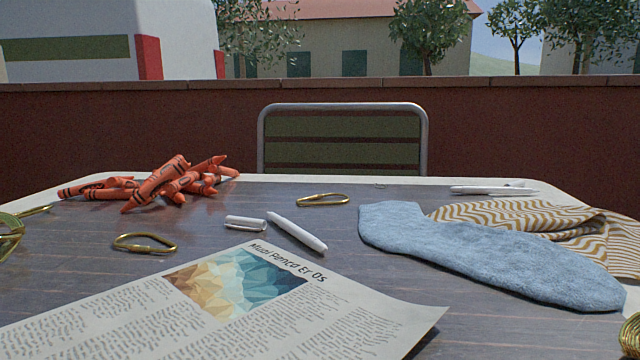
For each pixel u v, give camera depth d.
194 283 0.306
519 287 0.283
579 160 1.098
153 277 0.315
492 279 0.297
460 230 0.369
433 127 1.137
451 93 1.107
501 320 0.254
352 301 0.278
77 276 0.320
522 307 0.269
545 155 1.108
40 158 1.370
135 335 0.242
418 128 1.027
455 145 1.140
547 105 1.075
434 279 0.309
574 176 1.110
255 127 1.221
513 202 0.459
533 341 0.233
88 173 1.355
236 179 0.655
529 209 0.436
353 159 1.050
